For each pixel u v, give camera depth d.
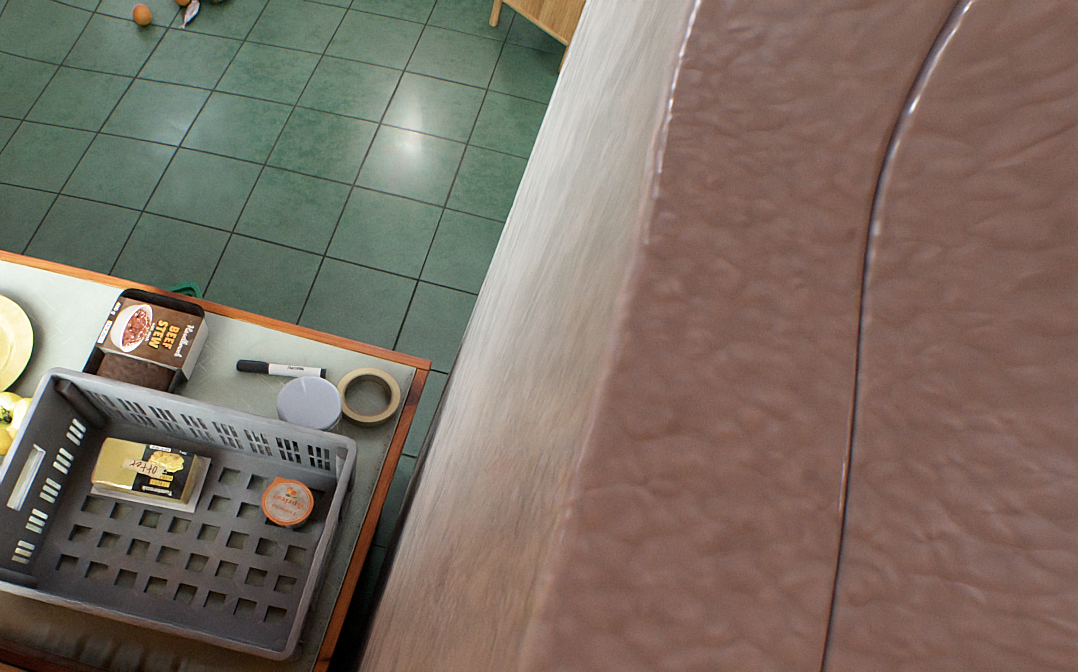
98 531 0.907
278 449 0.874
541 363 0.160
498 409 0.219
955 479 0.096
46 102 2.259
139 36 2.352
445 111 2.256
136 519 0.912
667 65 0.120
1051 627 0.090
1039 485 0.096
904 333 0.103
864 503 0.095
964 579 0.092
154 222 2.112
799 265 0.106
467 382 0.486
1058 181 0.110
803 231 0.108
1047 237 0.107
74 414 0.880
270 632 0.873
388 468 0.951
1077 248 0.107
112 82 2.285
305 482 0.930
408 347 2.003
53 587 0.885
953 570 0.092
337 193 2.151
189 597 0.896
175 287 1.832
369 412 0.974
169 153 2.190
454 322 2.028
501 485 0.157
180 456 0.896
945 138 0.113
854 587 0.091
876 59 0.118
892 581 0.092
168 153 2.190
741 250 0.107
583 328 0.123
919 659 0.089
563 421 0.113
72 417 0.877
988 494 0.096
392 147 2.206
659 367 0.100
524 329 0.224
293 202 2.139
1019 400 0.100
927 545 0.093
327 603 0.896
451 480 0.317
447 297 2.051
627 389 0.099
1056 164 0.111
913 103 0.116
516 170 2.188
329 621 0.892
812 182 0.111
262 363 0.975
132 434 0.946
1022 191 0.110
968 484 0.096
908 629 0.090
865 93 0.116
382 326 2.022
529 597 0.096
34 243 2.088
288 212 2.128
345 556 0.914
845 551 0.093
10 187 2.151
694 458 0.096
